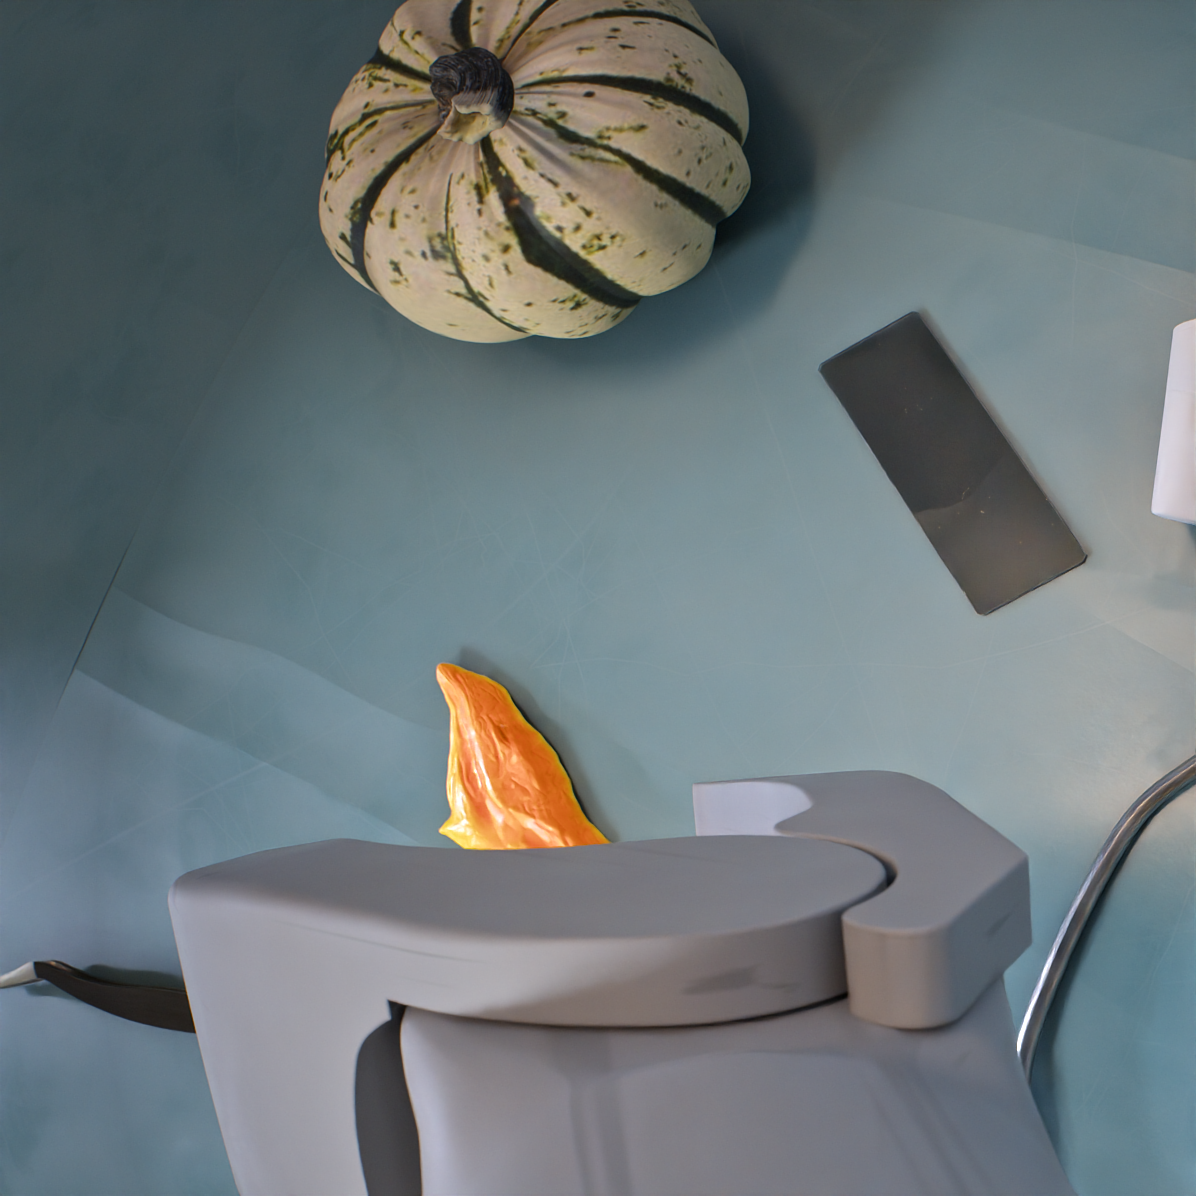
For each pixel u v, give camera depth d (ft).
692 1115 0.472
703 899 0.588
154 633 1.374
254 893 0.621
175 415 1.375
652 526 1.238
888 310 1.193
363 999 0.592
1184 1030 1.136
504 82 0.939
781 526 1.211
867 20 1.200
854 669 1.195
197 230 1.380
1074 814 1.155
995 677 1.169
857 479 1.197
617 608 1.244
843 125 1.204
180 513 1.367
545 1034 0.558
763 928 0.558
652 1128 0.469
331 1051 0.615
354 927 0.582
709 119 1.085
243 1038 0.659
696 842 0.666
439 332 1.159
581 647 1.251
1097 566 1.151
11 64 1.493
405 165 1.048
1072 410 1.156
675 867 0.630
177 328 1.379
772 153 1.220
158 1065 1.367
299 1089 0.637
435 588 1.289
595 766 1.246
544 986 0.554
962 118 1.179
